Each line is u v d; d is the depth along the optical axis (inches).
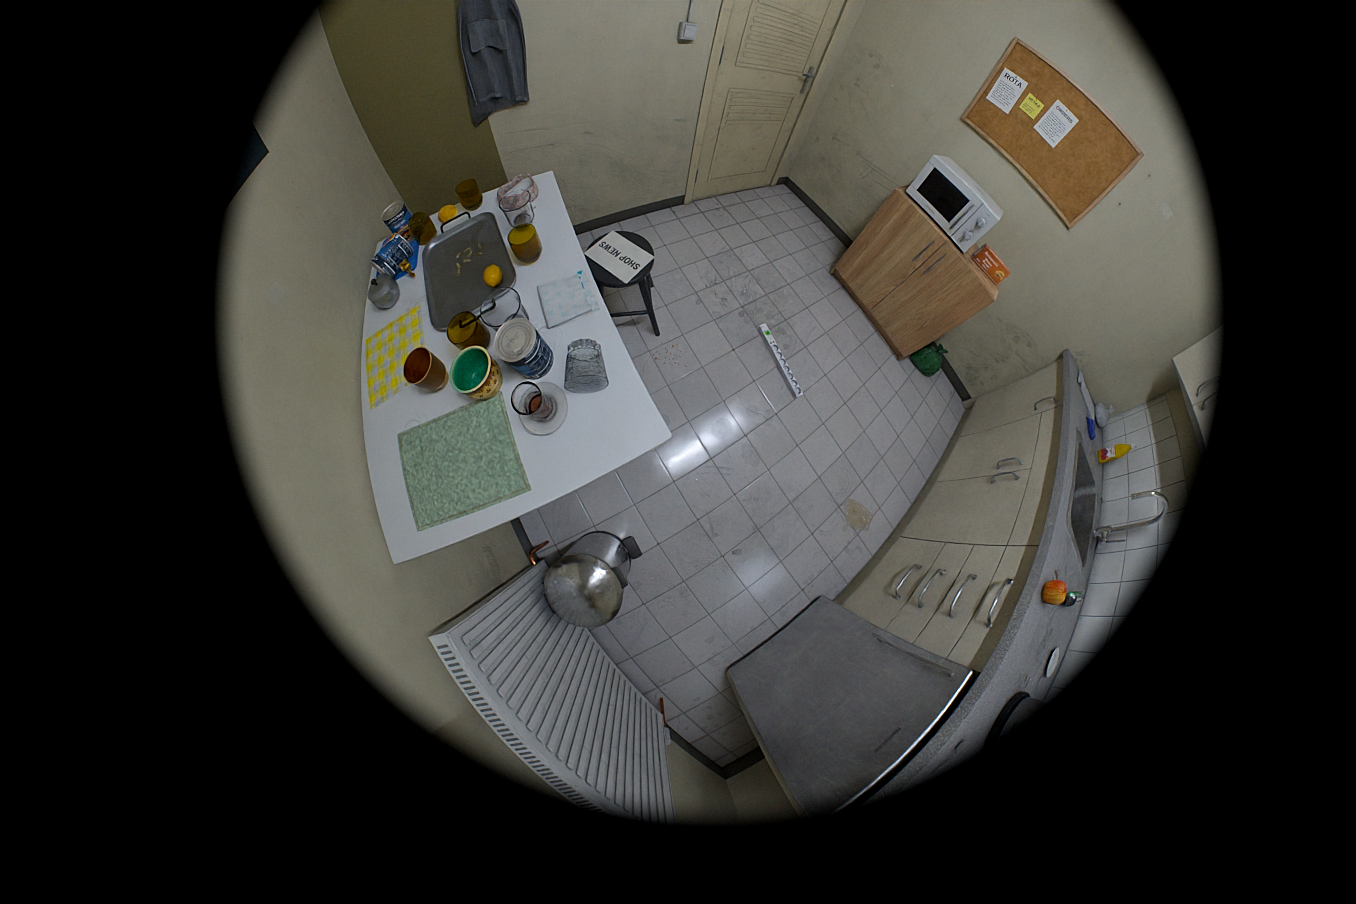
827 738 8.36
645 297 45.92
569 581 21.09
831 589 36.15
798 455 49.21
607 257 41.18
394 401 14.73
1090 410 26.77
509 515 14.26
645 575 33.43
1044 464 23.69
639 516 38.42
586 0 24.43
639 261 42.06
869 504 46.05
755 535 40.24
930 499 41.04
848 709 11.13
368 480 10.66
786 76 55.59
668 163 62.39
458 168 33.22
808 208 91.21
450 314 20.06
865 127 61.53
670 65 41.43
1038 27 16.28
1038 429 30.32
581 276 25.58
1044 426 29.36
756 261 72.06
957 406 63.35
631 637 26.95
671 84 45.13
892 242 55.54
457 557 15.95
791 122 70.90
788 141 77.19
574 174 50.32
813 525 42.56
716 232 74.37
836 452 50.82
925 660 11.78
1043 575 10.91
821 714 11.84
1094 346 29.06
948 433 58.20
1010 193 38.65
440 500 12.70
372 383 14.39
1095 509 15.50
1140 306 18.10
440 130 26.41
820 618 28.75
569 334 22.51
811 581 36.77
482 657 7.77
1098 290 26.66
